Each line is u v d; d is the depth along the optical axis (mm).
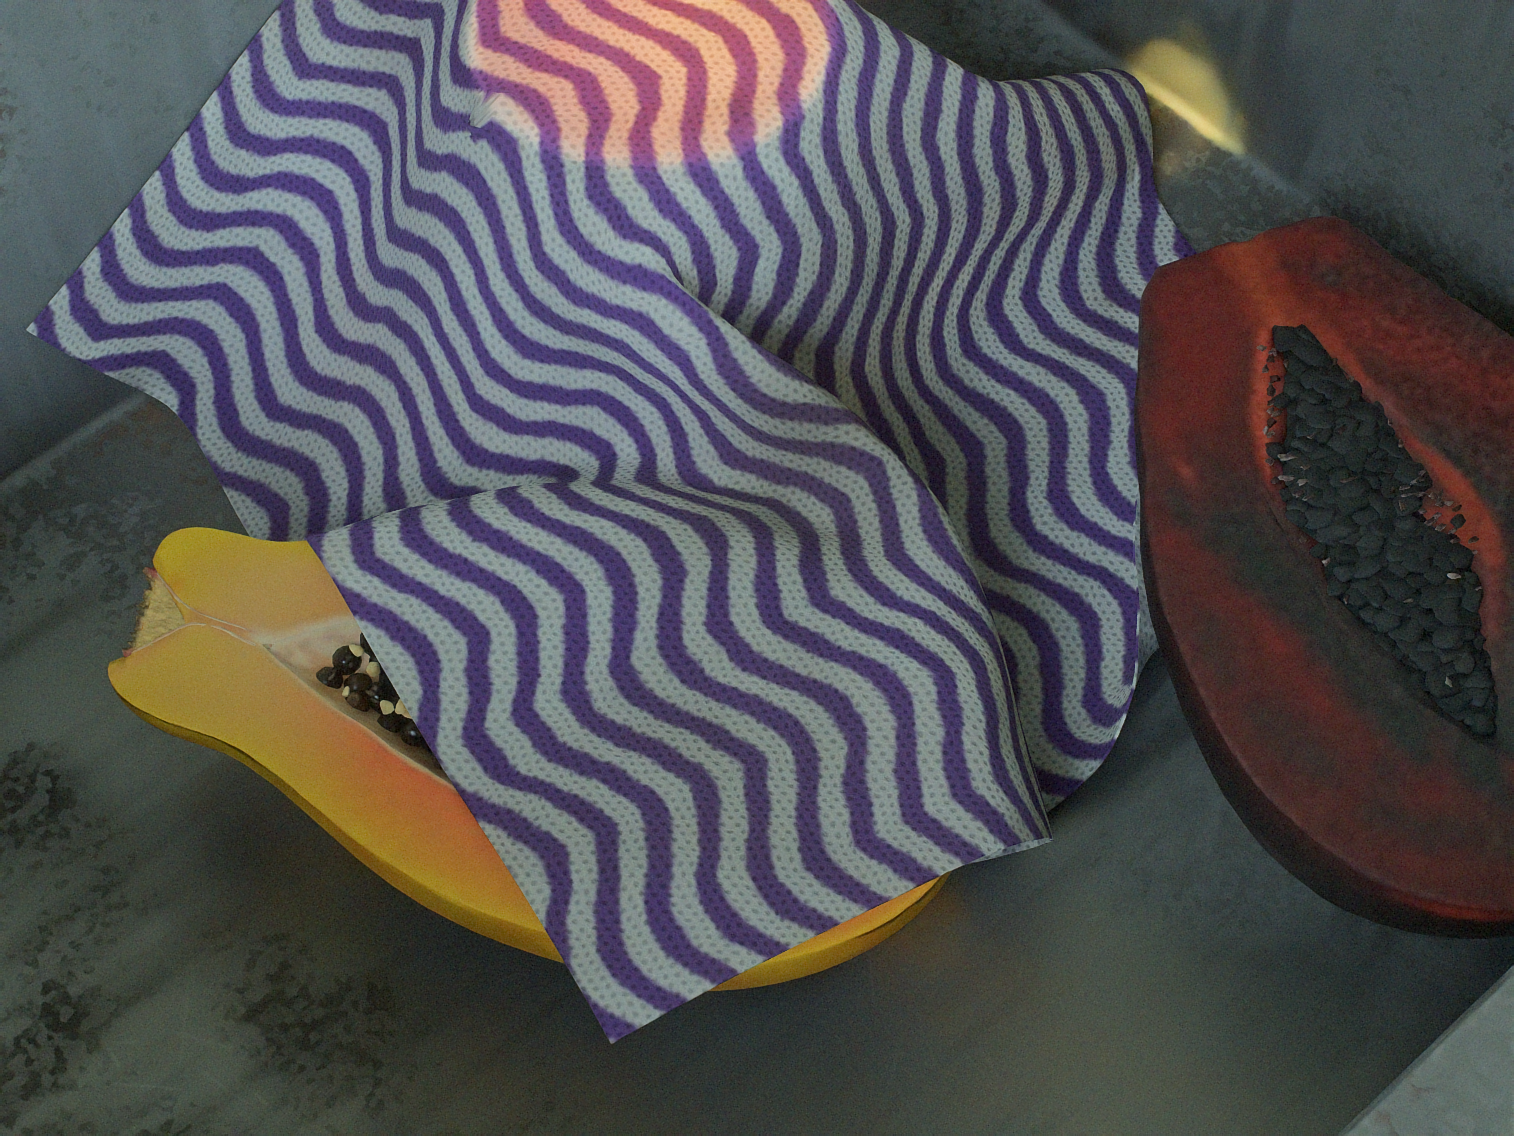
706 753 630
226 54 704
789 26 690
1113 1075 649
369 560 656
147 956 666
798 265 694
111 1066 651
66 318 716
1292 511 666
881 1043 654
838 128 688
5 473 734
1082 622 714
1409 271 705
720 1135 642
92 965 665
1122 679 702
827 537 671
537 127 675
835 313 707
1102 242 779
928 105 710
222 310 748
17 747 697
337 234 743
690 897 611
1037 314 764
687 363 670
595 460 703
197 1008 659
